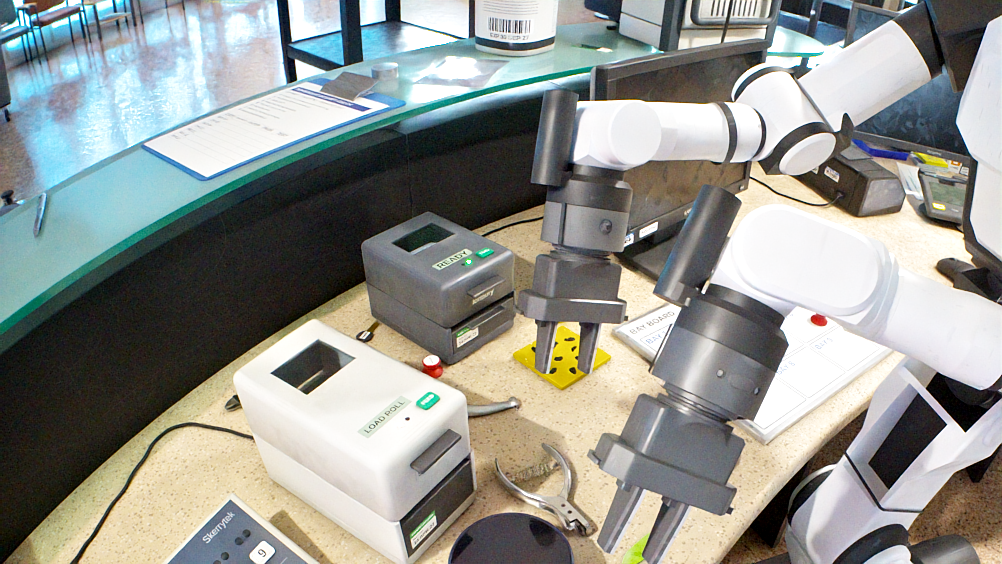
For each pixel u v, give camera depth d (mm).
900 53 703
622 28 1190
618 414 931
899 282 500
